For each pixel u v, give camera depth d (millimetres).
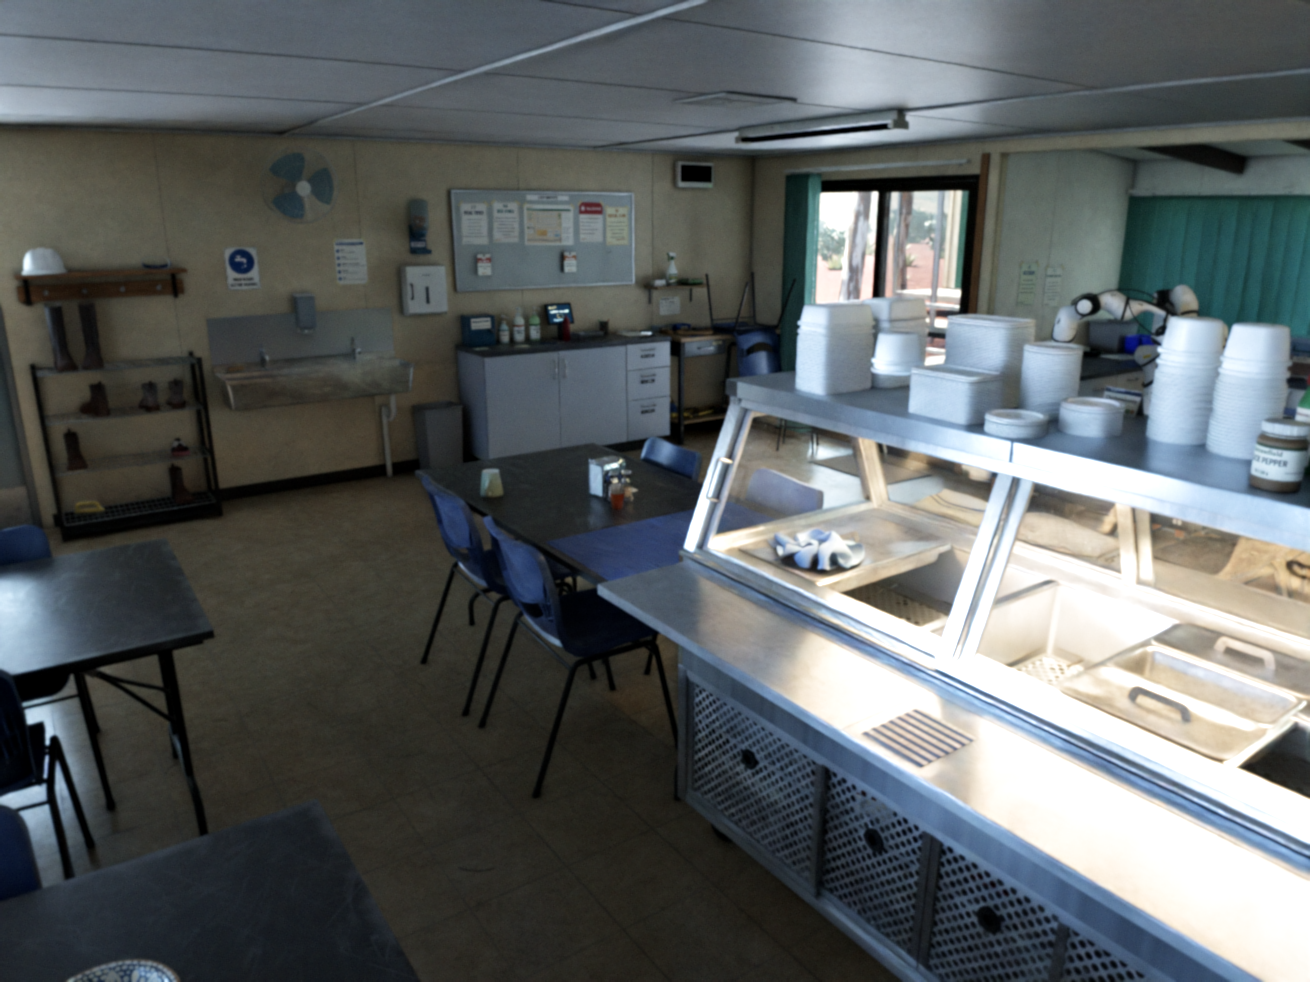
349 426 6415
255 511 5812
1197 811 1421
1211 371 1716
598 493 3567
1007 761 1567
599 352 6889
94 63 3120
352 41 2829
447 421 6526
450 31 2697
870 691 1805
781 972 2238
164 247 5498
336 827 2776
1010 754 1587
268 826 1623
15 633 2376
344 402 6356
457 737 3272
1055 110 4524
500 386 6483
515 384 6547
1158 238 6797
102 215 5272
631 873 2587
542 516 3347
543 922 2401
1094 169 6621
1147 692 1694
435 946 2316
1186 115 4617
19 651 2276
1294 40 2679
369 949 1347
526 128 5573
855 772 2069
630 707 3480
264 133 5650
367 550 5129
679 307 7813
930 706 1748
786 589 2222
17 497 5391
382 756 3152
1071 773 1530
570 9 2423
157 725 3329
